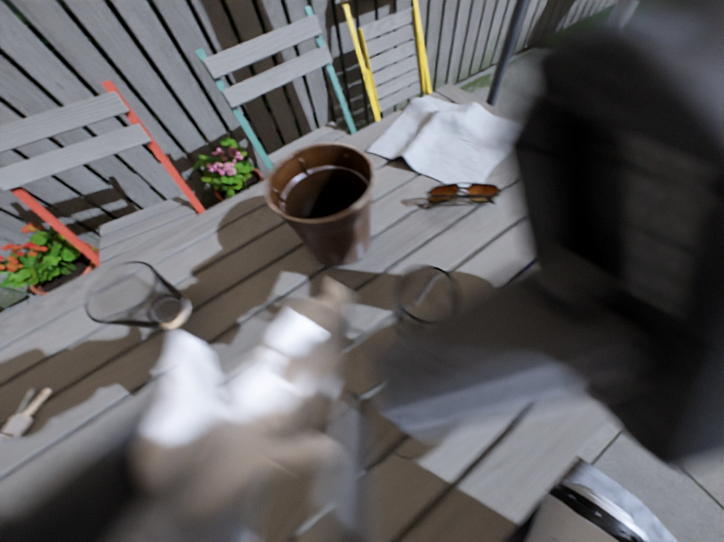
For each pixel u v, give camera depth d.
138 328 0.454
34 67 0.856
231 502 0.074
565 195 0.059
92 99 0.694
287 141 1.530
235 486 0.075
